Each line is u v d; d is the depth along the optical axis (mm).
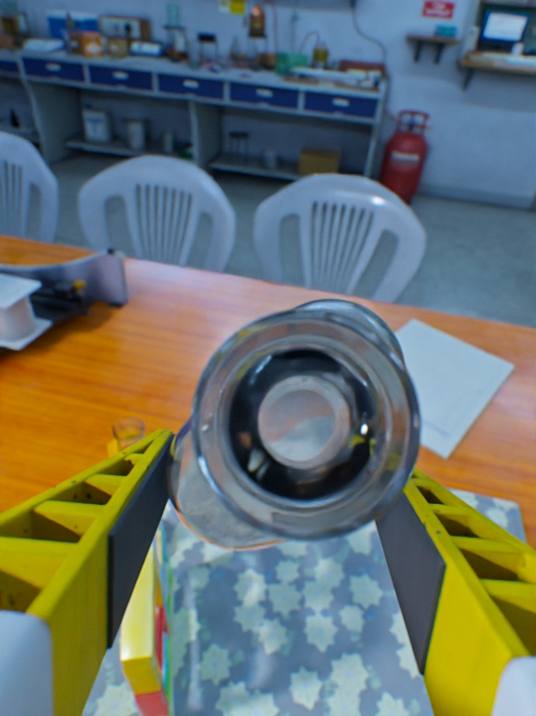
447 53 3233
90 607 75
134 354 833
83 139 3964
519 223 3493
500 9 5586
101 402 737
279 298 1011
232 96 3092
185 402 750
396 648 491
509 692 59
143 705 363
